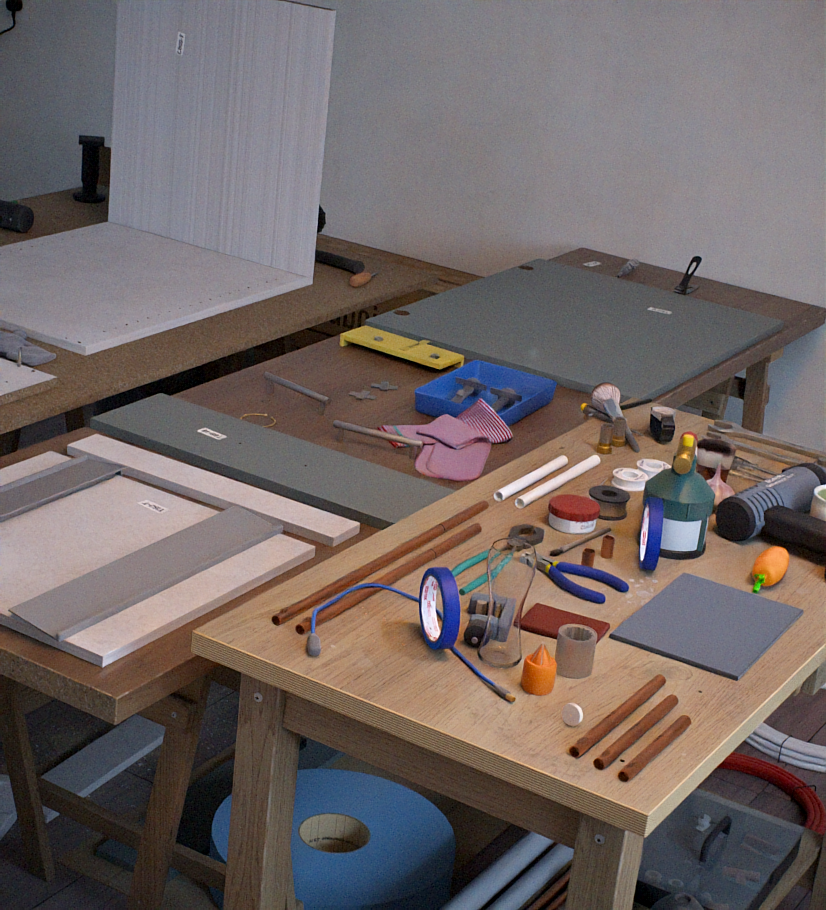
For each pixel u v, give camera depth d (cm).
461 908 275.6
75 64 519.7
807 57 407.8
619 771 196.5
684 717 208.6
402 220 475.1
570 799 195.9
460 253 468.4
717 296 412.6
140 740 356.1
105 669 224.8
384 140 471.8
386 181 474.6
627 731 204.4
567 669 217.0
